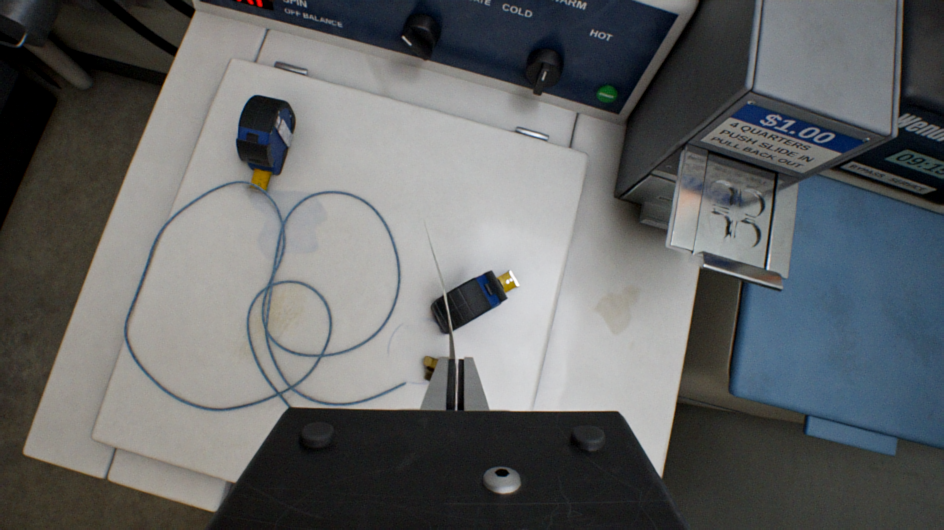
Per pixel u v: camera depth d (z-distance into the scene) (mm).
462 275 568
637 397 578
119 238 564
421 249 570
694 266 611
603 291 597
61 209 1456
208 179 565
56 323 1398
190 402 522
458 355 552
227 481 535
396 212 575
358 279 558
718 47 417
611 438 93
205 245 552
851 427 561
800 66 361
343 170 579
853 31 371
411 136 592
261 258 554
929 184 593
